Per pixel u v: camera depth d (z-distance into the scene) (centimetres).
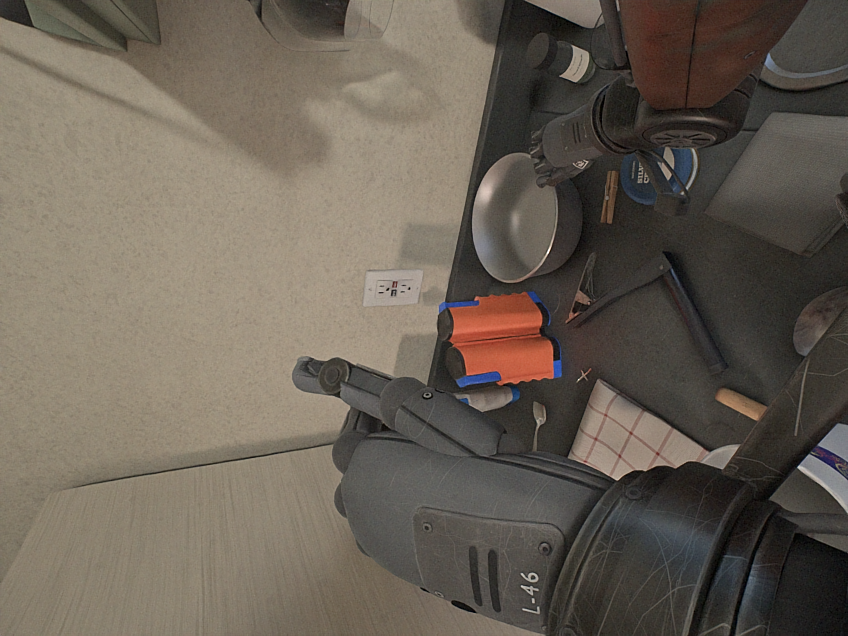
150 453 66.3
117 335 54.8
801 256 34.2
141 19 30.9
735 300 39.3
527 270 65.2
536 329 64.8
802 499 31.8
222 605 48.1
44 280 47.5
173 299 56.3
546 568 8.4
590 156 37.5
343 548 58.8
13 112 39.5
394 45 52.5
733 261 39.2
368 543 11.7
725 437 40.9
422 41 53.7
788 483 33.2
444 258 74.0
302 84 50.2
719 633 5.2
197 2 41.4
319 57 49.4
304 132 53.4
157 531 55.2
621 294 50.2
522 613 9.0
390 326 76.1
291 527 60.5
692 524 6.1
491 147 64.5
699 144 25.8
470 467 10.1
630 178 46.1
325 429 81.5
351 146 57.2
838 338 6.0
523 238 68.4
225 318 61.3
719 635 5.2
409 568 10.8
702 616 5.4
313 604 50.4
